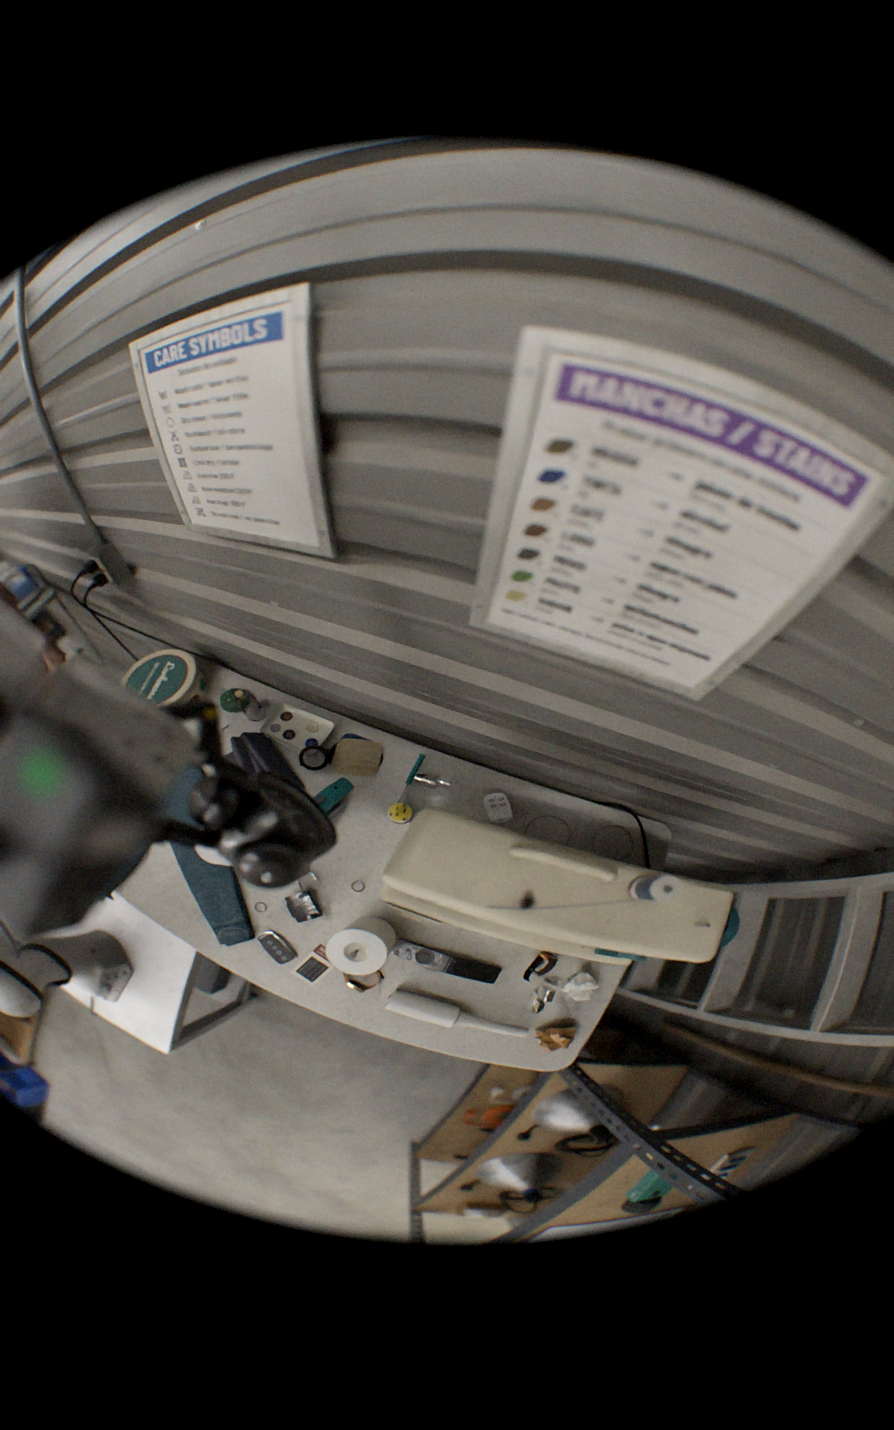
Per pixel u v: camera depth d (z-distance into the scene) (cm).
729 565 22.2
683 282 6.9
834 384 8.7
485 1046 36.8
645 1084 39.1
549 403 17.2
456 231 6.4
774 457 14.2
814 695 30.2
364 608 43.6
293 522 33.9
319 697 79.6
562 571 28.9
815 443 12.0
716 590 24.4
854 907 35.6
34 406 19.4
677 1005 53.4
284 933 46.9
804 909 57.6
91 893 6.2
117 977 39.7
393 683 57.8
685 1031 53.9
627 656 34.3
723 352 10.1
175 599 61.7
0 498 52.3
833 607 20.7
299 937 46.9
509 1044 37.1
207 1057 57.7
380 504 29.4
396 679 56.3
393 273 10.8
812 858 62.3
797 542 18.0
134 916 52.7
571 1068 42.5
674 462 17.7
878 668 22.0
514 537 27.7
